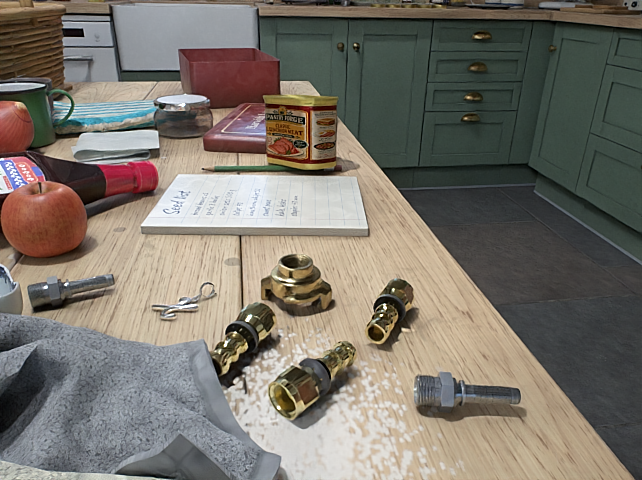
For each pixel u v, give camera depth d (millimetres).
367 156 721
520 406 290
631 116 2045
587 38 2266
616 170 2142
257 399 290
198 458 205
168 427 247
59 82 1042
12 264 427
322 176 612
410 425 275
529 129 2736
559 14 2385
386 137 2639
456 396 277
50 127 735
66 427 243
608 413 1353
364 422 277
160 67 2297
